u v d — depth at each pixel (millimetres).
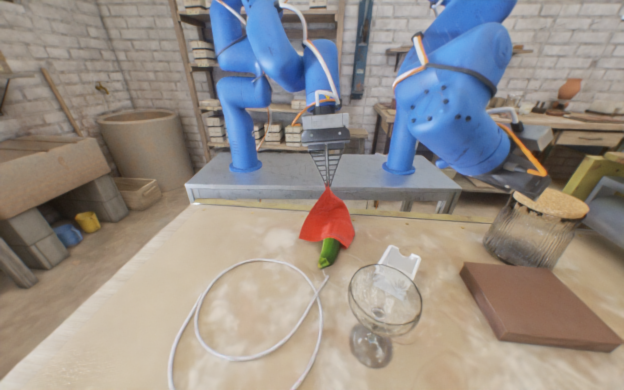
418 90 318
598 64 1992
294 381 299
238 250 510
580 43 1936
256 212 643
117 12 2155
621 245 486
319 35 2064
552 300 375
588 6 1815
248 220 609
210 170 842
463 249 523
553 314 353
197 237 546
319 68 448
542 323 340
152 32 2209
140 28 2205
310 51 452
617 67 1990
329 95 431
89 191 1767
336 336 350
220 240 538
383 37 2047
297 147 2246
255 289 421
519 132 323
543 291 390
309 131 476
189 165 2591
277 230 574
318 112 436
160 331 352
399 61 2127
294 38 2100
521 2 1845
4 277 1411
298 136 2218
